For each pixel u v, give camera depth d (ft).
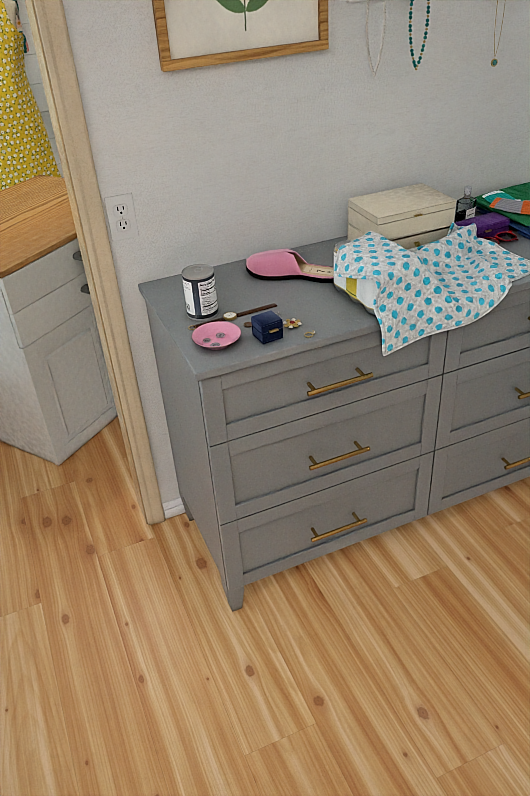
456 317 5.345
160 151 5.454
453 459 6.506
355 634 6.218
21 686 5.971
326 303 5.444
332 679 5.869
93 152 5.255
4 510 7.777
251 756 5.371
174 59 5.081
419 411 5.957
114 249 5.725
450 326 5.412
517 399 6.420
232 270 6.030
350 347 5.224
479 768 5.195
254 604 6.547
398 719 5.548
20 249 7.321
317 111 5.802
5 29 10.076
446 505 6.808
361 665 5.962
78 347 8.115
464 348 5.770
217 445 5.205
